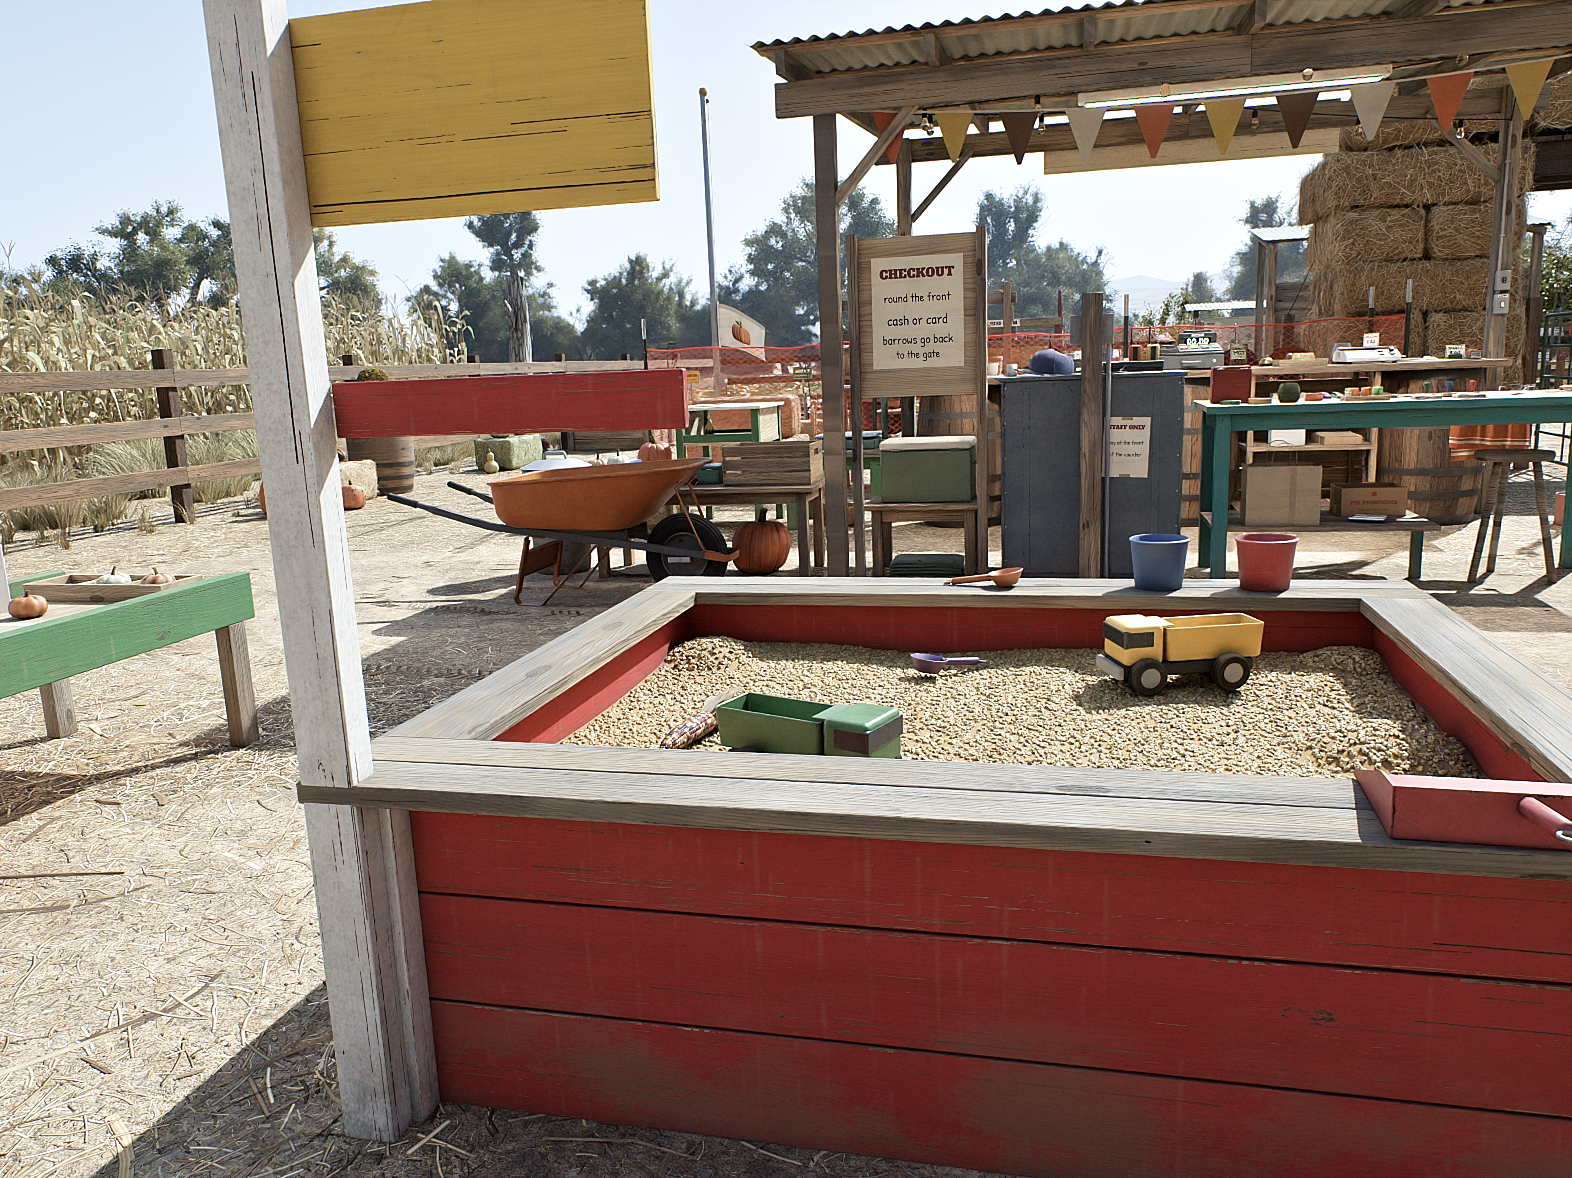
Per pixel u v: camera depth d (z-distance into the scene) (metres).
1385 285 9.080
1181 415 5.154
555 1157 1.580
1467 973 1.320
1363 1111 1.381
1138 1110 1.450
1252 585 2.491
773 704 1.883
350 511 9.603
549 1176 1.546
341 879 1.555
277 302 1.407
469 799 1.481
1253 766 1.836
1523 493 7.773
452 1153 1.600
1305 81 5.030
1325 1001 1.366
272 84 1.357
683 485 5.925
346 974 1.585
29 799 3.071
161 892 2.469
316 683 1.503
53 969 2.158
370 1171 1.570
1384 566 5.468
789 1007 1.541
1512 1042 1.323
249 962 2.153
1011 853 1.424
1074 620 2.600
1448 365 6.349
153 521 8.696
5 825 2.892
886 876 1.470
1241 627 2.237
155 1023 1.959
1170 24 4.807
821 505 6.018
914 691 2.325
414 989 1.641
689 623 2.828
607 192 1.333
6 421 13.141
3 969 2.165
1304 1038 1.381
